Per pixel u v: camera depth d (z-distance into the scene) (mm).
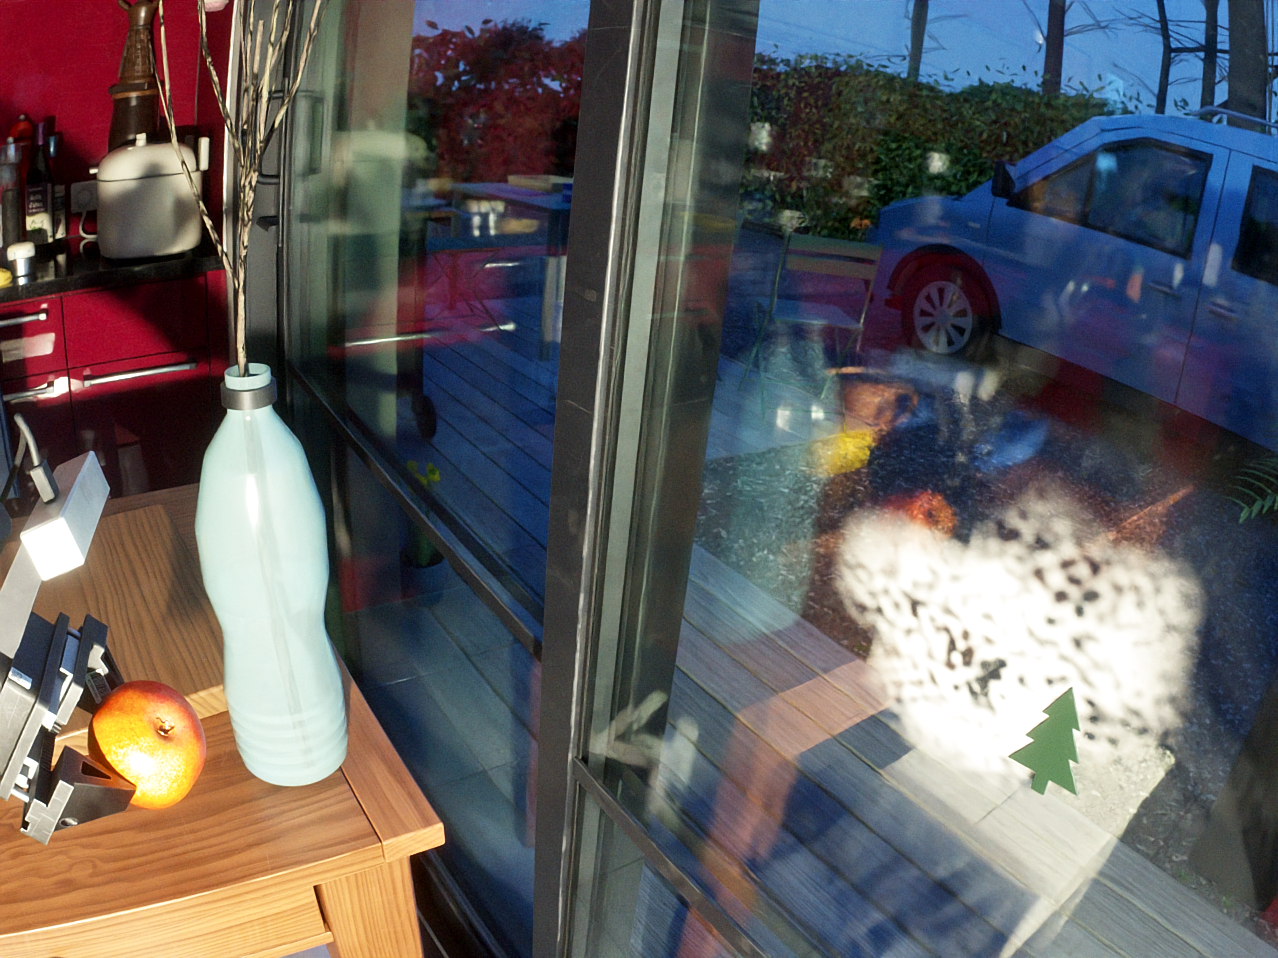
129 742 364
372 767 557
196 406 1551
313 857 473
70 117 1566
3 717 319
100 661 411
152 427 1508
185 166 407
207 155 1399
